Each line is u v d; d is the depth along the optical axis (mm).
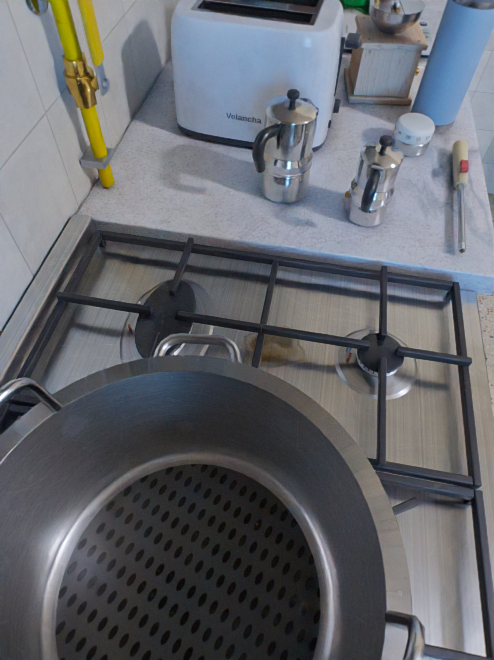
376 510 253
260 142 609
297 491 384
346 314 635
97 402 304
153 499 399
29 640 320
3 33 486
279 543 381
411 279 637
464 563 458
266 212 706
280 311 636
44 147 592
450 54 728
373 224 686
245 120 755
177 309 599
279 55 665
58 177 636
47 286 596
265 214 703
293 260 653
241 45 668
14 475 281
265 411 319
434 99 787
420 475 480
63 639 340
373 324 626
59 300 602
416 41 812
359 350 570
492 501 493
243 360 589
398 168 620
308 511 385
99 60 568
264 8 684
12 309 579
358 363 584
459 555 462
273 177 687
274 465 386
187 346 594
